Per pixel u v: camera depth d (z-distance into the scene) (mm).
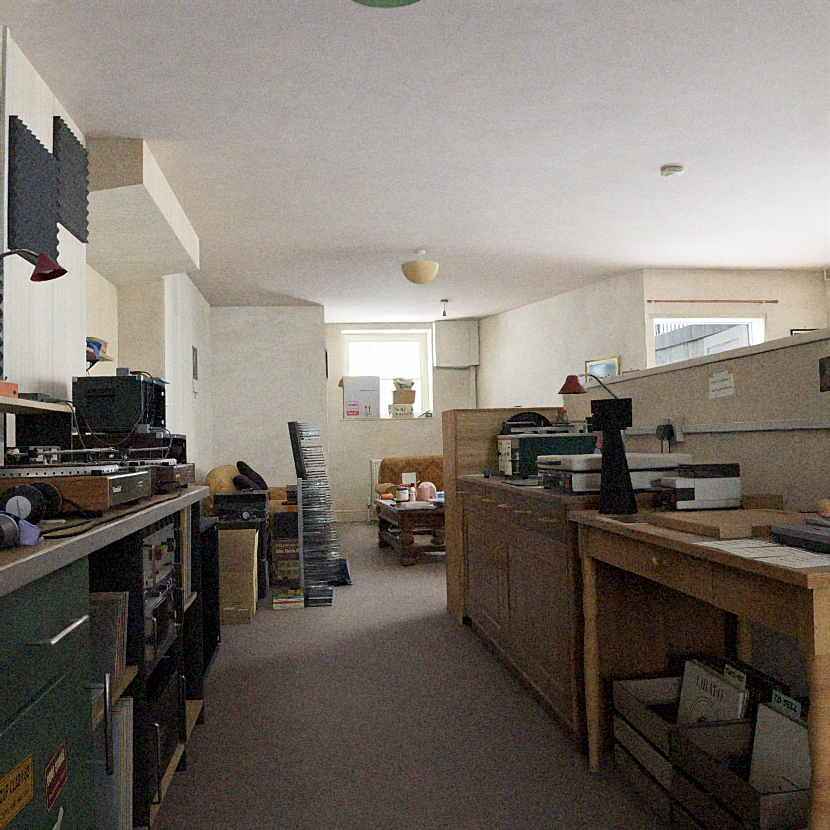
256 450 8770
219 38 2988
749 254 6847
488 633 3619
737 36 3054
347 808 2116
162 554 2104
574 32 3013
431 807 2111
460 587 4242
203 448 7980
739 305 7464
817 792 1237
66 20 2811
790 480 2251
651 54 3198
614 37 3055
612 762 2371
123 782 1741
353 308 9151
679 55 3209
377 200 5090
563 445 3529
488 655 3620
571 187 4915
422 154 4288
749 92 3569
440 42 3071
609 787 2199
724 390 2609
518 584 3067
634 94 3579
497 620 3457
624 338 7589
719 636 2502
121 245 4901
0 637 968
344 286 7857
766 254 6857
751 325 7662
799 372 2198
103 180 3914
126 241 4839
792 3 2813
